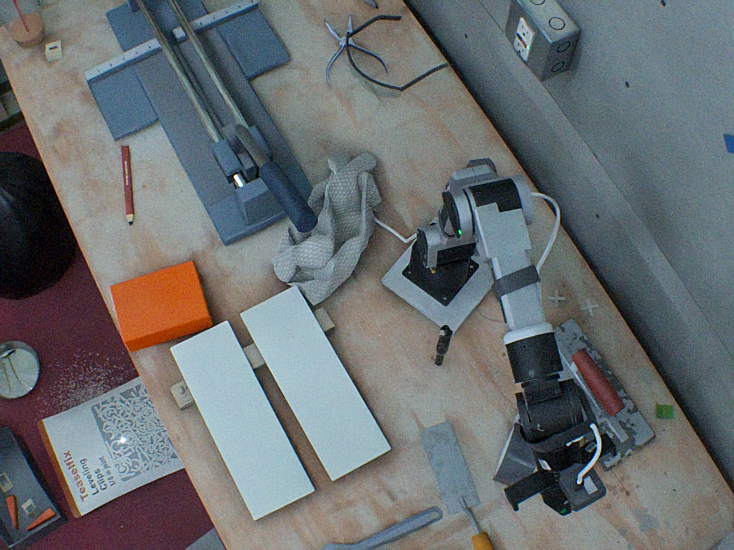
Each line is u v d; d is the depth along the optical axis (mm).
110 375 2337
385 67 1738
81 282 2428
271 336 1528
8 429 2160
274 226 1627
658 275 1472
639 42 1215
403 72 1743
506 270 1133
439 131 1697
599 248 1631
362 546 1422
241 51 1724
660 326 1546
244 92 1689
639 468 1476
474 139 1692
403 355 1545
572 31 1334
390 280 1576
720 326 1359
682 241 1356
